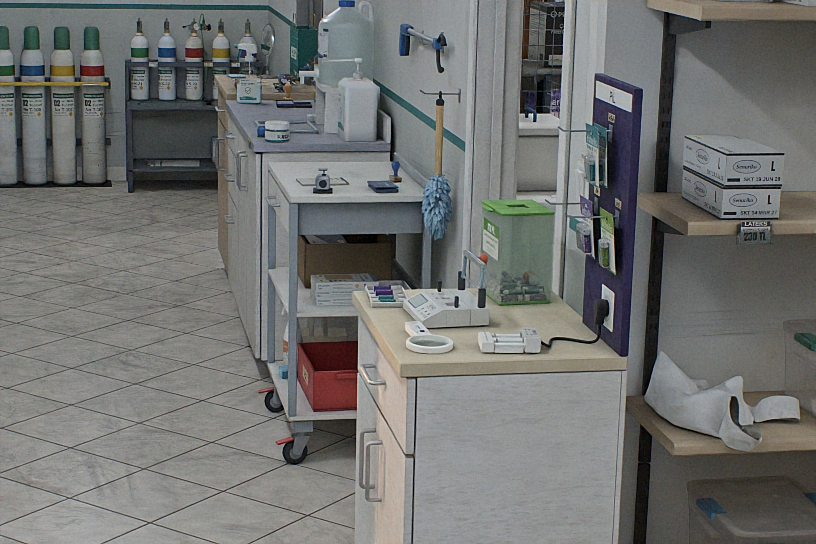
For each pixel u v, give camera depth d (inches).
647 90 141.06
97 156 385.38
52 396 230.39
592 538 133.06
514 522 131.47
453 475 129.59
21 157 388.83
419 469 128.94
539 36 218.08
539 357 129.15
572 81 148.72
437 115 193.70
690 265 145.44
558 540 132.54
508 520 131.34
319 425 220.88
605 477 132.05
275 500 193.83
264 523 186.85
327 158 232.48
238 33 391.61
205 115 394.56
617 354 130.50
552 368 129.08
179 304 281.64
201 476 201.03
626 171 127.40
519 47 185.65
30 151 382.29
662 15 139.80
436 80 206.50
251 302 241.26
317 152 232.02
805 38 142.63
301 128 243.99
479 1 183.40
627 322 129.37
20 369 242.57
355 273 212.50
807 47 142.85
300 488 197.85
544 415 129.86
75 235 333.49
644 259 144.51
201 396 231.98
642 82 140.82
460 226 194.81
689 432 137.05
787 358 149.23
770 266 146.87
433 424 128.31
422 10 214.15
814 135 144.82
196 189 385.73
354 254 211.90
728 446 134.43
